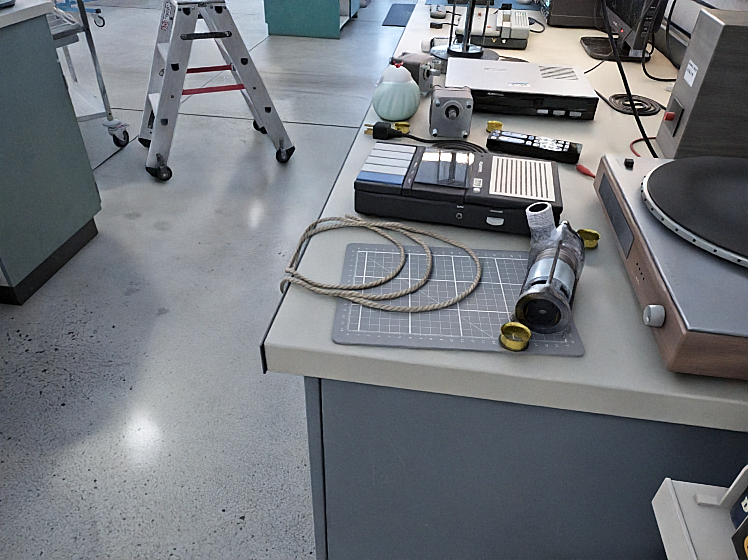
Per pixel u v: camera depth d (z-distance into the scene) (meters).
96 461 1.402
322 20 5.039
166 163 2.676
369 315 0.551
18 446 1.432
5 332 1.782
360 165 0.845
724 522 0.416
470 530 0.687
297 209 2.487
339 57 4.603
